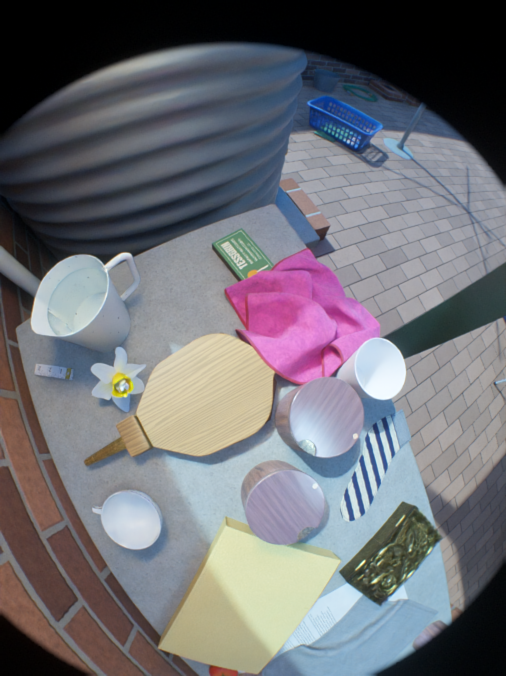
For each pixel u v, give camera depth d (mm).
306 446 360
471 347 1460
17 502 299
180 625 355
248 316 474
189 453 415
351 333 490
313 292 473
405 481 452
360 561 400
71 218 477
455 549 1241
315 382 368
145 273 500
